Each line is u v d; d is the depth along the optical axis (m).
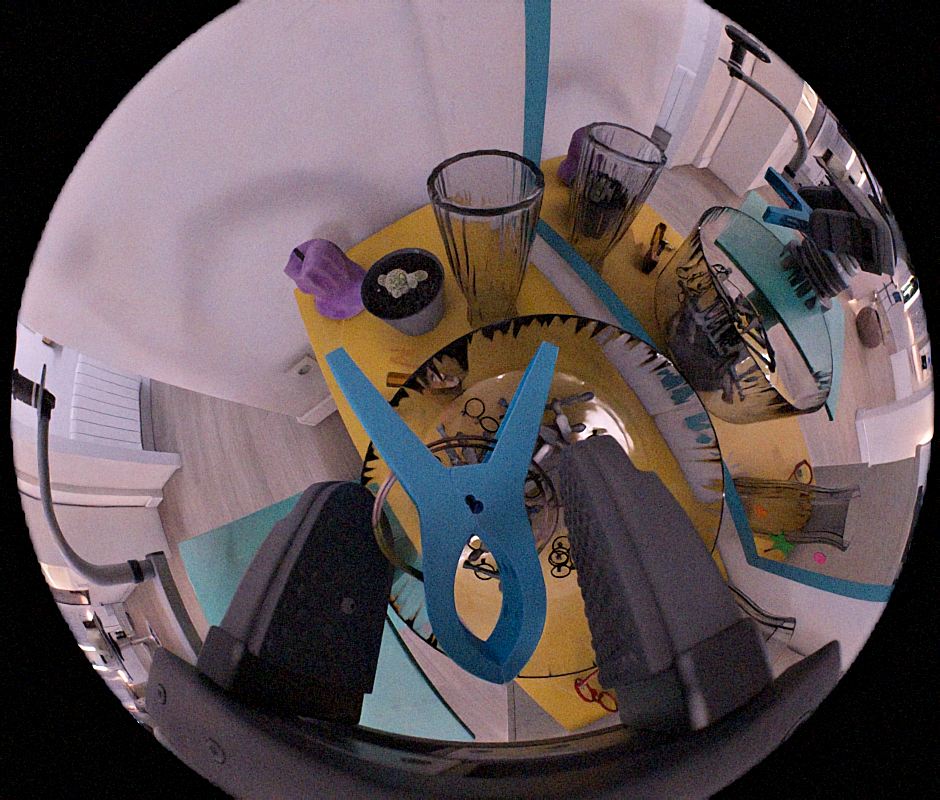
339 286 0.312
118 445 0.673
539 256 0.334
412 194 0.395
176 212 0.160
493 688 0.674
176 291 0.246
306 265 0.255
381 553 0.069
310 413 0.830
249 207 0.242
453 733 0.206
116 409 0.716
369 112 0.221
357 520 0.062
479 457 0.246
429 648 0.731
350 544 0.056
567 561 0.220
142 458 0.704
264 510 0.292
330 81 0.150
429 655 0.725
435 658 0.721
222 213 0.218
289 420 0.936
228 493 0.905
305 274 0.263
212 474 0.931
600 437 0.052
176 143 0.084
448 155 0.335
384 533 0.074
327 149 0.242
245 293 0.355
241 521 0.292
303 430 0.922
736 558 0.219
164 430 1.023
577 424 0.245
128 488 0.694
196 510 0.906
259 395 0.601
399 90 0.207
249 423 0.954
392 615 0.755
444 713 0.218
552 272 0.332
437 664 0.714
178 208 0.159
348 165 0.283
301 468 0.895
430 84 0.211
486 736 0.605
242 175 0.195
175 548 0.877
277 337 0.493
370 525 0.068
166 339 0.285
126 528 0.617
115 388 0.734
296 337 0.533
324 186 0.292
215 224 0.223
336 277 0.298
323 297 0.317
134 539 0.643
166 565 0.162
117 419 0.710
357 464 0.880
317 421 0.905
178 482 0.947
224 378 0.467
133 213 0.101
